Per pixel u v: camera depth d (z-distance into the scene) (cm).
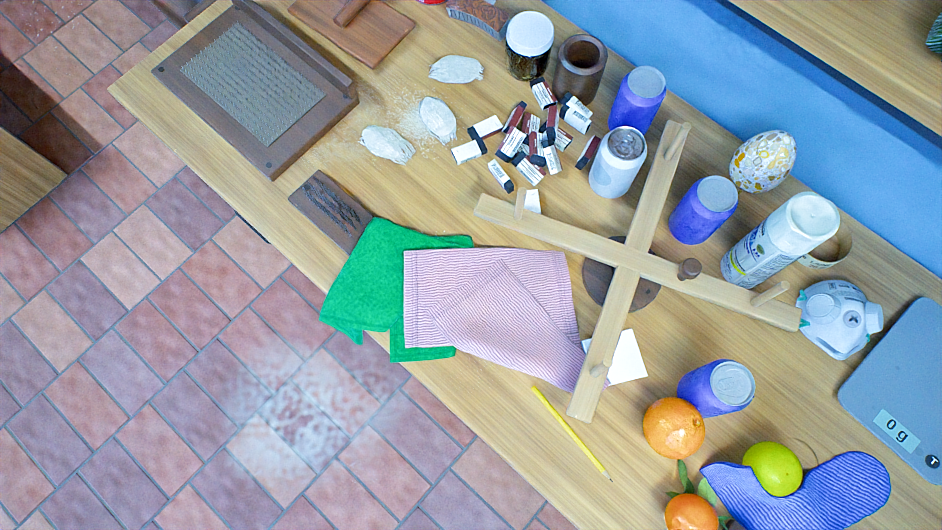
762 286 90.8
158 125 100.9
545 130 98.3
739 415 84.9
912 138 77.7
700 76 95.4
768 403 85.4
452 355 87.2
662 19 92.2
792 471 75.9
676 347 88.0
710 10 84.8
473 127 98.6
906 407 83.2
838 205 95.2
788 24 51.4
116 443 160.5
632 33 98.9
